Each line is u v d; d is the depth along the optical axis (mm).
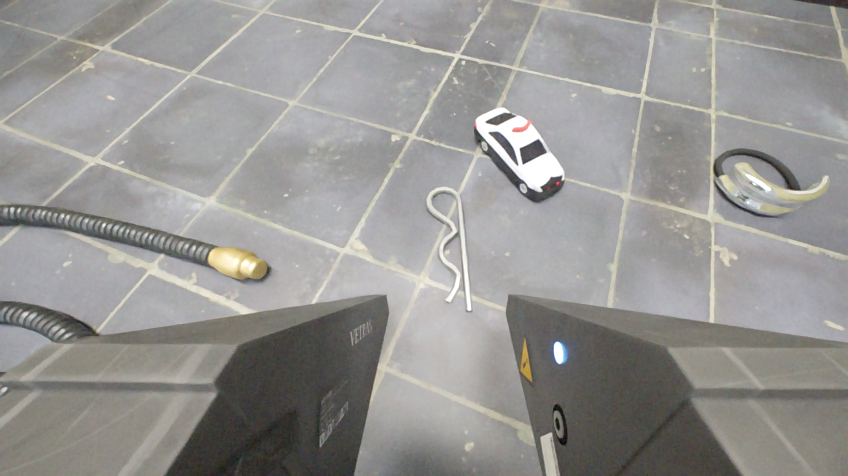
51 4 318
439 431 145
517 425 146
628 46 272
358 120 237
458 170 214
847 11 290
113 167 220
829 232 188
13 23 304
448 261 184
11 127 240
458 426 146
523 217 196
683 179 207
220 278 181
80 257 189
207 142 229
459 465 140
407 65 265
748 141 221
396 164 217
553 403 71
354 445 81
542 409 79
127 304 175
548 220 195
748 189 186
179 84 259
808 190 178
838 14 288
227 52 277
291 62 270
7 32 297
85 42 288
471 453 141
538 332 83
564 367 64
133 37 290
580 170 212
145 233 180
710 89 246
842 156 214
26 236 196
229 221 199
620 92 246
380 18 297
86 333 159
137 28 296
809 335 162
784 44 270
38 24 302
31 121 242
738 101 239
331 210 201
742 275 177
